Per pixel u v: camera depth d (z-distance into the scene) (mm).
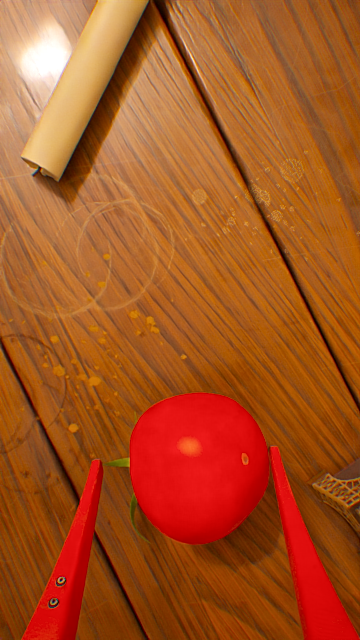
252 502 221
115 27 250
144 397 272
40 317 274
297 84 270
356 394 270
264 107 270
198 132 271
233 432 215
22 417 274
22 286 274
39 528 273
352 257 269
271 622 270
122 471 272
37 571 273
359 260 269
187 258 271
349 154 269
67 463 273
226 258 271
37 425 274
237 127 271
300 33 270
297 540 183
